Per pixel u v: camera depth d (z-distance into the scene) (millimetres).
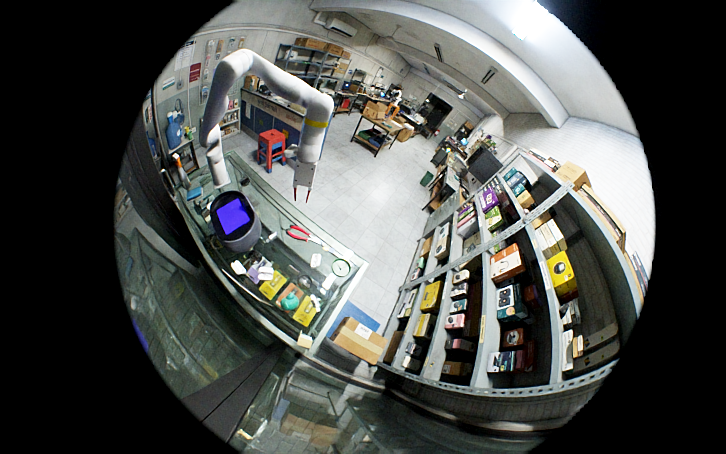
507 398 309
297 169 436
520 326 573
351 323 799
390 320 1401
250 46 684
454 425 298
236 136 1768
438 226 2051
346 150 2943
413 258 2154
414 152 4719
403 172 3477
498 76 1471
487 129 3967
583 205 322
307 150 388
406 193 3010
